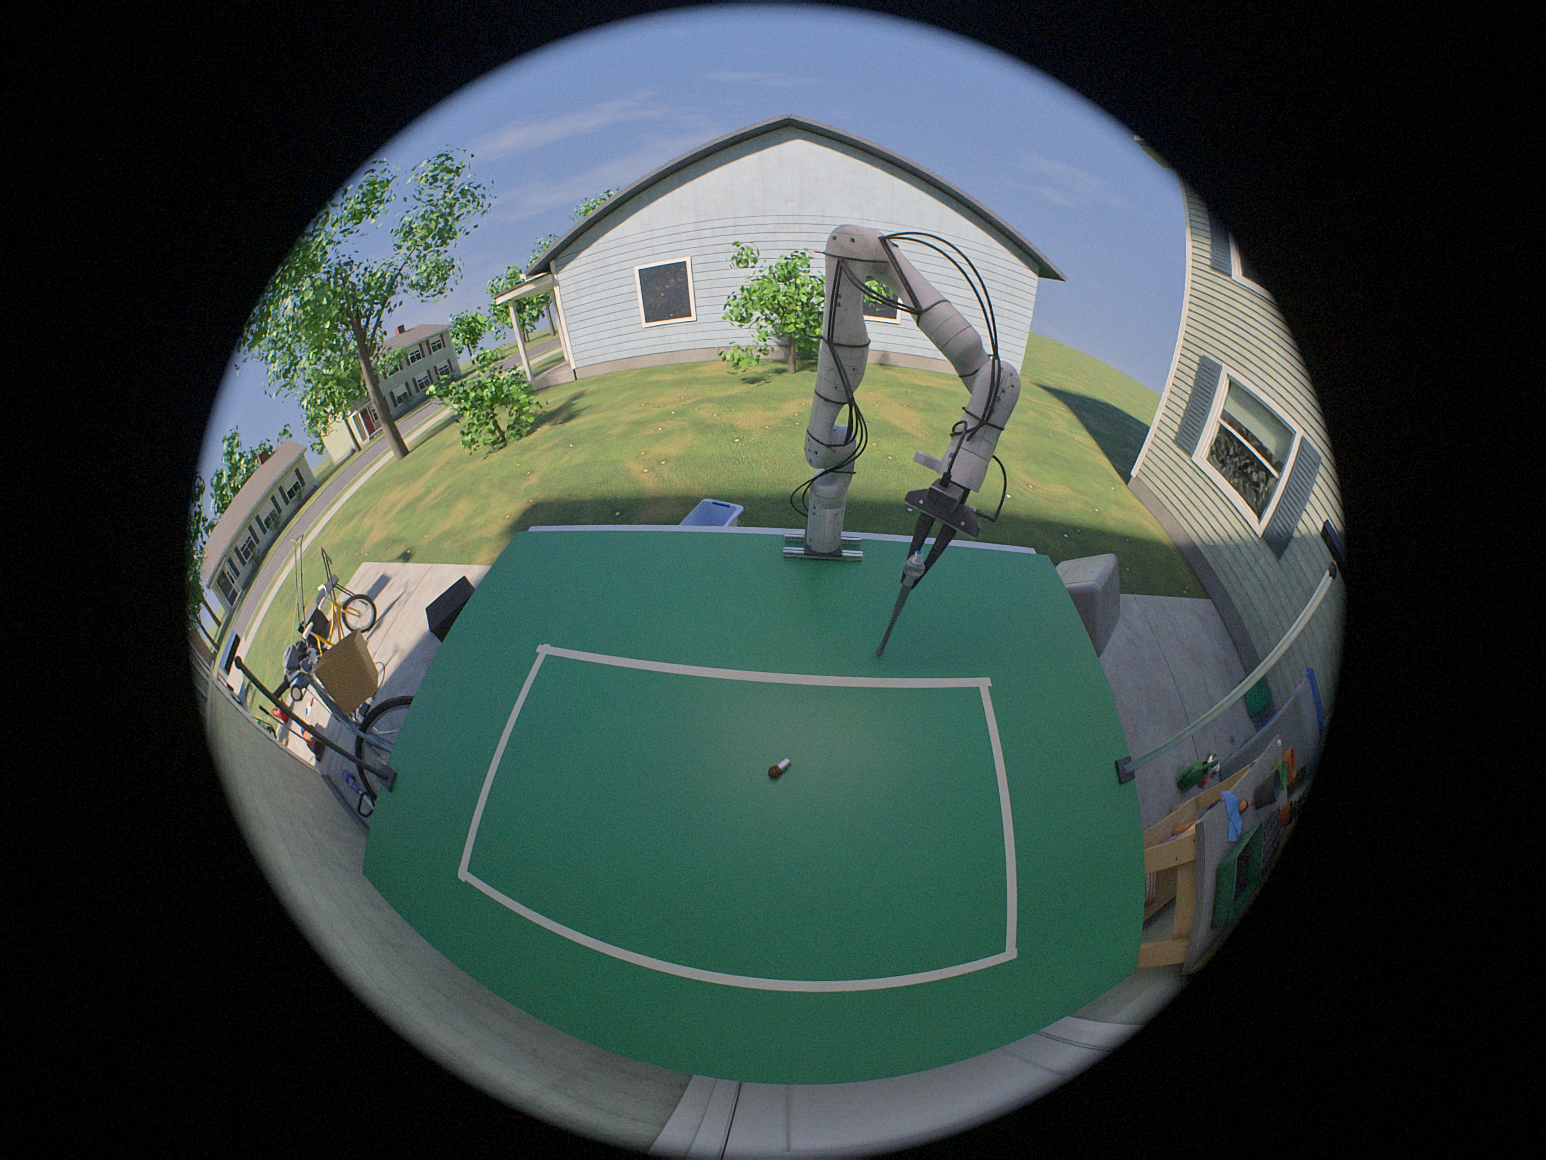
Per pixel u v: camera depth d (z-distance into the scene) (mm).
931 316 384
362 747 677
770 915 399
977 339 373
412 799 441
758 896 423
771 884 437
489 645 761
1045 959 231
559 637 782
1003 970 249
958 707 634
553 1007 211
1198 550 1876
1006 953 274
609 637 783
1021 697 629
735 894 425
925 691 666
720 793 549
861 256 369
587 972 290
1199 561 1866
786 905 410
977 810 486
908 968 304
